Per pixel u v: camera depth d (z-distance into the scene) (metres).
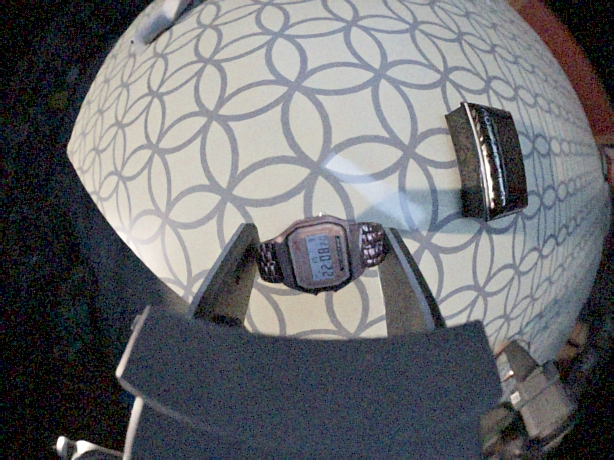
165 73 0.103
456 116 0.083
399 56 0.090
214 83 0.104
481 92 0.085
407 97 0.096
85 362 1.049
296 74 0.100
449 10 0.063
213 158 0.113
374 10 0.080
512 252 0.104
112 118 0.113
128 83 0.105
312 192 0.112
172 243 0.126
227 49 0.098
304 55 0.096
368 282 0.118
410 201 0.108
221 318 0.054
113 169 0.122
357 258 0.073
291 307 0.125
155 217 0.124
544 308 0.106
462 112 0.076
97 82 0.105
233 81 0.103
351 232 0.071
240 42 0.096
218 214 0.119
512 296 0.110
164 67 0.102
